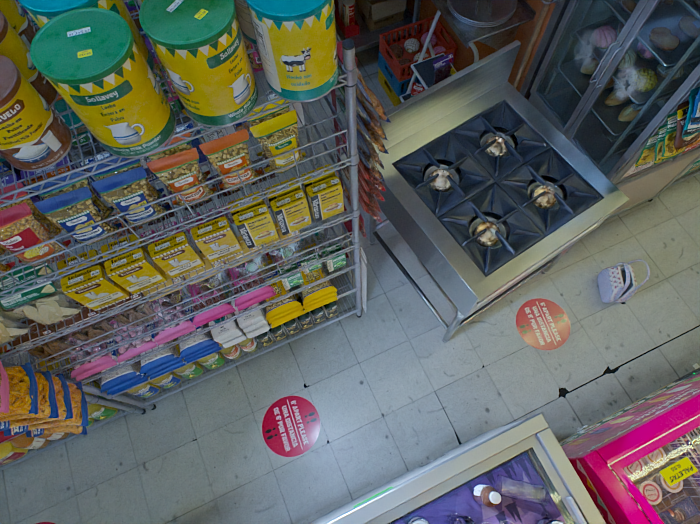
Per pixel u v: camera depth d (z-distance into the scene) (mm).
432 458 2399
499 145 2169
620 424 1980
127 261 1314
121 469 2384
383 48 3042
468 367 2577
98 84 760
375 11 3081
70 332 1437
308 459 2399
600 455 1684
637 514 1563
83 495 2339
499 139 2184
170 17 792
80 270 1317
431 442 2429
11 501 2331
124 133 865
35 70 922
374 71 3402
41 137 868
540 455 1635
